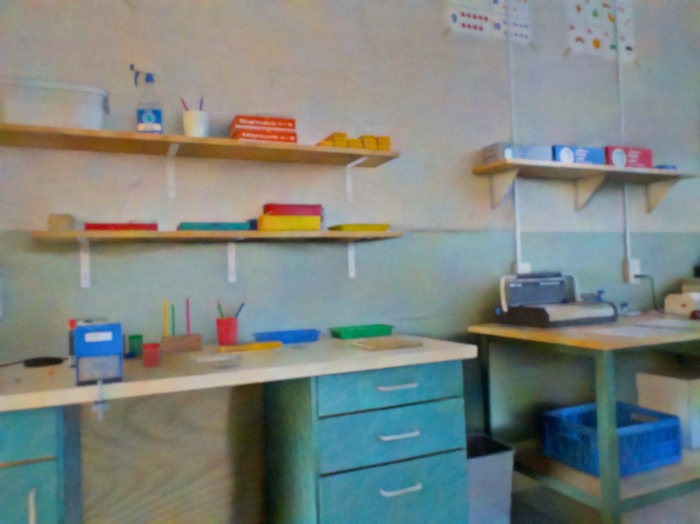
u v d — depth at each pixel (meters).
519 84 2.381
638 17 2.717
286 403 1.574
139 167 1.720
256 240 1.830
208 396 1.753
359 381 1.397
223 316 1.685
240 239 1.708
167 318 1.739
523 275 2.139
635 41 2.700
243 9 1.878
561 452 1.968
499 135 2.325
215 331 1.800
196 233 1.592
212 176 1.814
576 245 2.488
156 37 1.756
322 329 1.958
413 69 2.157
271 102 1.908
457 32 2.251
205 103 1.813
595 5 2.592
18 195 1.581
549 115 2.447
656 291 2.700
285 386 1.579
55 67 1.632
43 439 1.101
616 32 2.637
